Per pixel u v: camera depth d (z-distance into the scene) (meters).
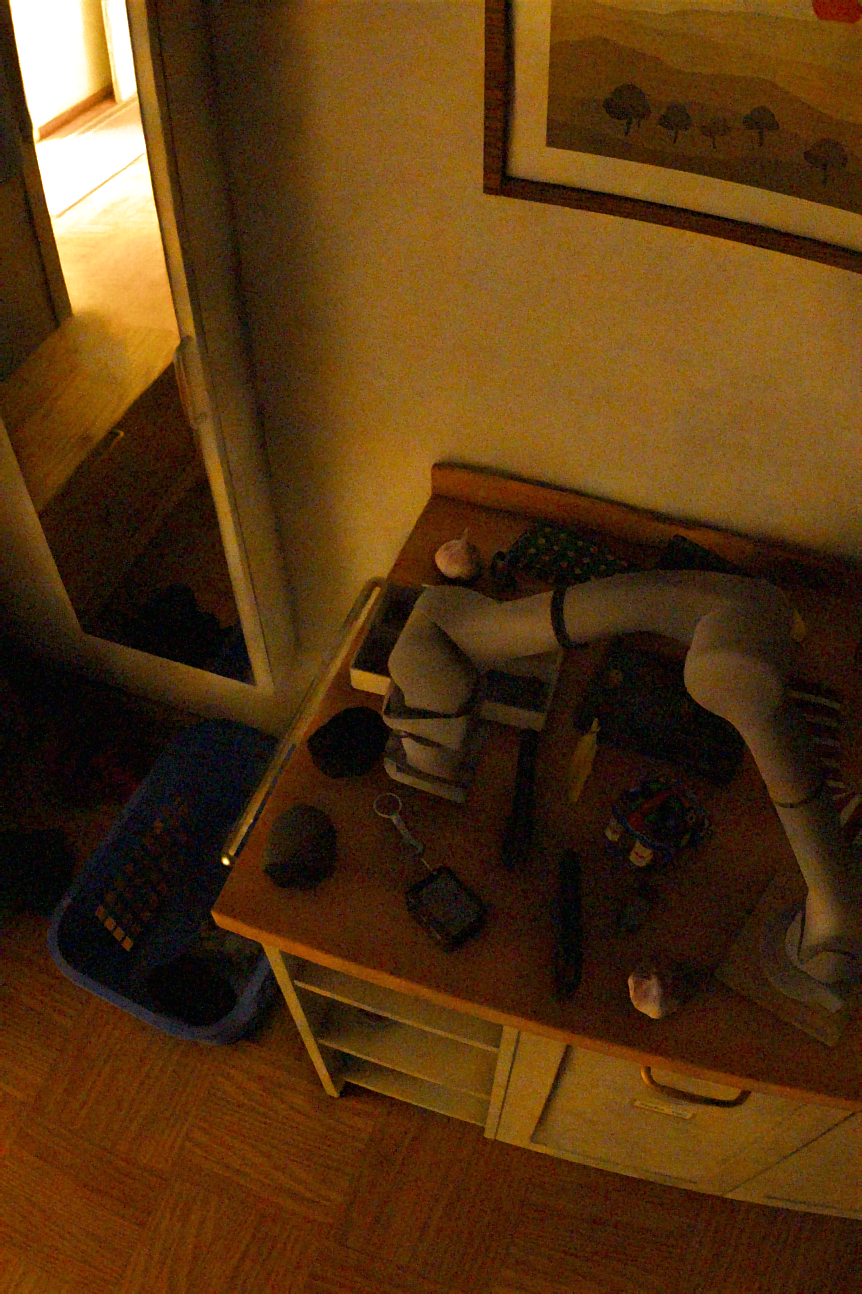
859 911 0.798
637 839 0.958
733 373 1.096
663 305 1.065
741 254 0.982
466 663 0.726
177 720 2.157
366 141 1.031
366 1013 1.393
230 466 1.354
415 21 0.900
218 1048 1.720
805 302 0.994
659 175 0.935
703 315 1.055
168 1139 1.599
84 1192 1.518
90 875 1.663
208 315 1.180
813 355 1.038
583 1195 1.533
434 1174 1.568
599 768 1.080
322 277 1.195
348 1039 1.389
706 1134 1.177
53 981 1.795
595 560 1.262
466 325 1.179
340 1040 1.388
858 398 1.054
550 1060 1.095
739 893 0.978
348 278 1.184
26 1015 1.744
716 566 1.146
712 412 1.146
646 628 0.661
